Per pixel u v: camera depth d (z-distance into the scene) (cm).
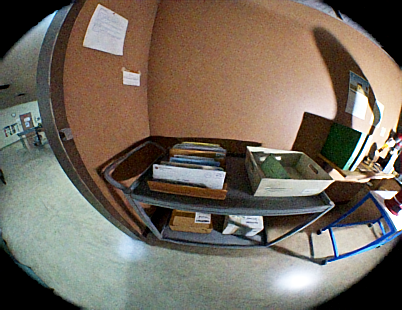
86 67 23.6
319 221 85.2
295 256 54.4
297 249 61.1
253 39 39.0
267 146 75.7
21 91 147.8
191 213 82.0
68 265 28.7
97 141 41.0
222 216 94.2
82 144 34.0
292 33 28.9
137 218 73.2
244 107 64.9
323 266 31.7
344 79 36.2
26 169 130.3
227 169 60.0
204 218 77.8
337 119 53.9
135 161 70.8
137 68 49.4
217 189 38.4
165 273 50.0
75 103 26.8
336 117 53.4
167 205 37.6
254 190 42.0
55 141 25.0
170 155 58.1
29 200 72.7
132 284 34.2
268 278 39.9
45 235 44.5
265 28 31.7
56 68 13.7
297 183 35.2
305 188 36.4
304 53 36.2
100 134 41.9
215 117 71.0
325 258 39.2
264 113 64.6
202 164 48.9
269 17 24.3
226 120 71.0
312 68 40.9
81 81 25.1
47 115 20.1
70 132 25.6
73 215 84.0
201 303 23.4
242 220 71.6
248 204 38.4
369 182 112.9
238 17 29.3
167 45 47.7
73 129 29.1
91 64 24.7
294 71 45.9
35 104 402.7
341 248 40.5
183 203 35.9
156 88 65.1
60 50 10.5
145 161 82.9
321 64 36.8
